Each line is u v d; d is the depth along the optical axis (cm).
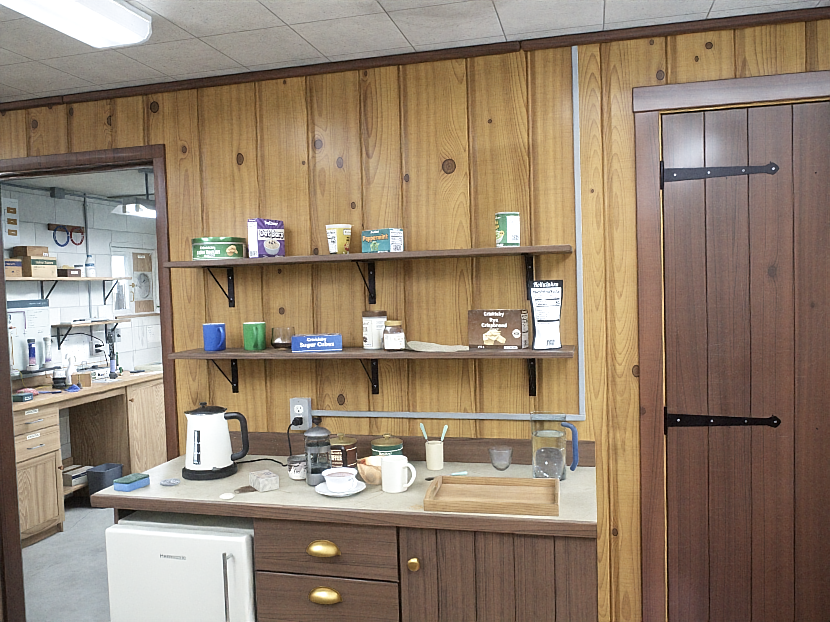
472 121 231.9
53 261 477.3
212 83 251.8
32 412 414.5
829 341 208.3
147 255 625.9
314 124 245.6
